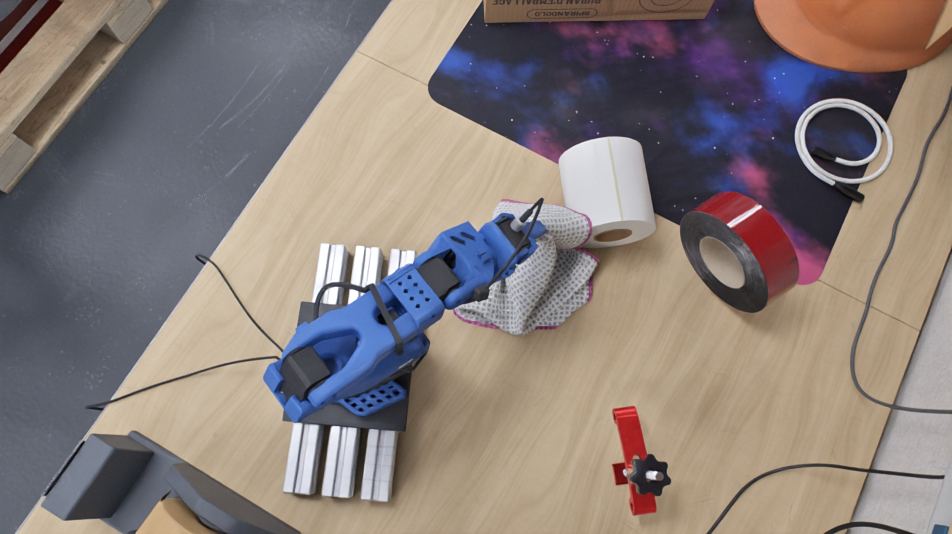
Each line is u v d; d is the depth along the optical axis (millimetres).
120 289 1687
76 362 1634
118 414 742
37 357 1636
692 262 787
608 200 712
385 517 713
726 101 858
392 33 884
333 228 806
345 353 561
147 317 1667
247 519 637
